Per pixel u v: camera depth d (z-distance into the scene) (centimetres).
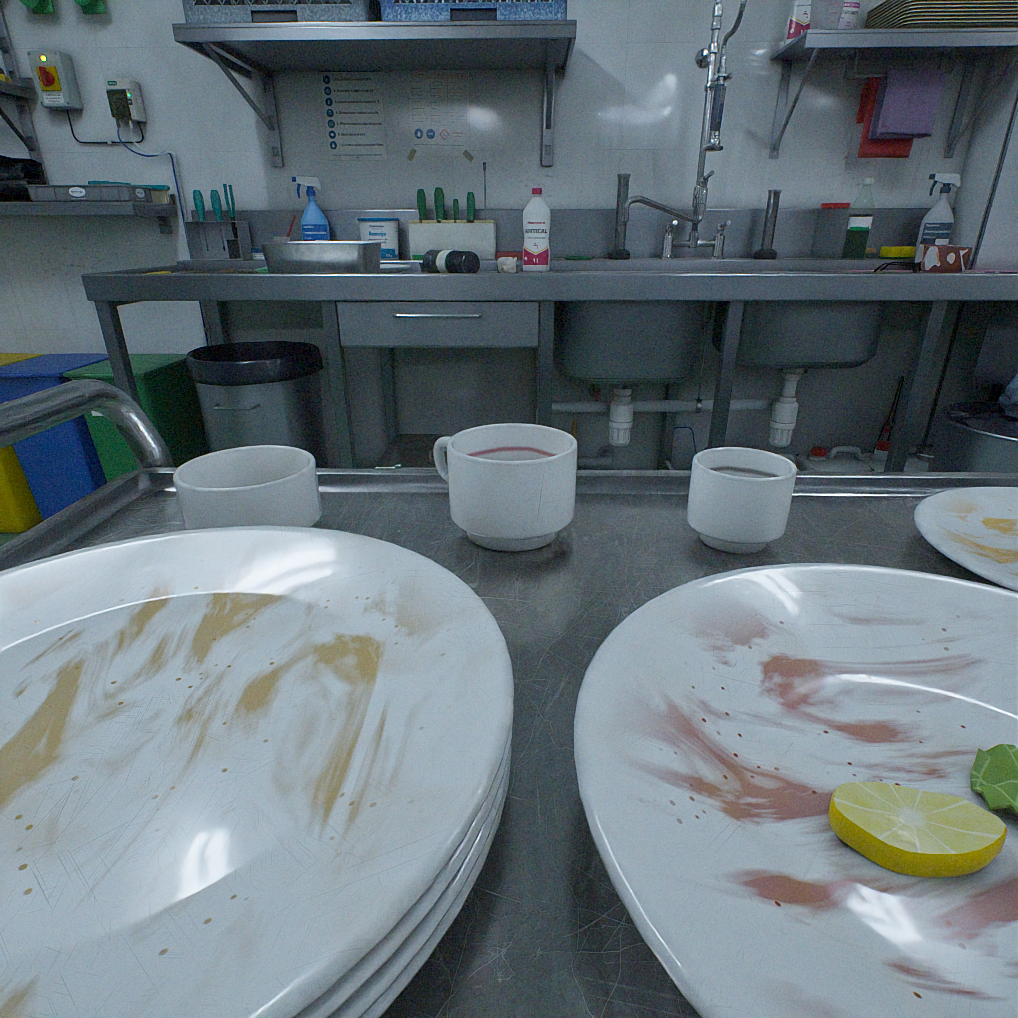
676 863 18.0
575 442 41.8
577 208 235.1
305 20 171.8
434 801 18.2
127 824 18.8
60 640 27.2
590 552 41.9
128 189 211.6
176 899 16.7
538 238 214.2
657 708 24.3
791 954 16.3
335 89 221.5
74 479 234.1
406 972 16.2
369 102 222.8
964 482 50.7
